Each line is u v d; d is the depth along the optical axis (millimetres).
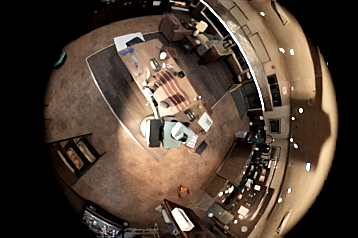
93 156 986
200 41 2241
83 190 814
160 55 1211
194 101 1558
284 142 3484
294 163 1347
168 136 621
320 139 302
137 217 1471
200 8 2193
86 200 754
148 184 1843
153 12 1615
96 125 1288
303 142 906
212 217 2763
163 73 1250
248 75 3287
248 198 2693
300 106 1149
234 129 3913
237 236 1388
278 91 2798
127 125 1694
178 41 2389
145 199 1730
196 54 2797
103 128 1382
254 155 2815
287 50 914
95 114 1275
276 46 1676
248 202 2527
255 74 402
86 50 888
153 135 631
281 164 2805
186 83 1477
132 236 1111
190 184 2537
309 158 505
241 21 1885
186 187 2416
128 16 1229
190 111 1417
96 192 1032
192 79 2662
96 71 1198
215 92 3225
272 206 1660
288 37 519
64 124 763
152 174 1931
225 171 2831
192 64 2681
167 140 616
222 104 3431
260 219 1534
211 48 2270
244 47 338
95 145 1246
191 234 997
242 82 3717
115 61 1440
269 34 1541
